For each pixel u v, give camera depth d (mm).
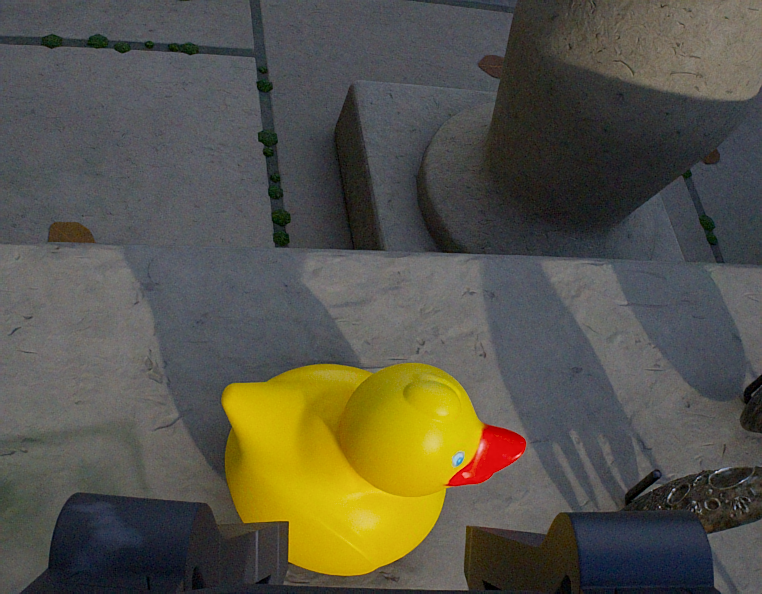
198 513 133
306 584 331
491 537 179
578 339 422
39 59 1159
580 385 408
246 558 163
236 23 1282
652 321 439
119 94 1161
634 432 403
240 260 397
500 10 1455
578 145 865
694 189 1351
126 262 382
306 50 1288
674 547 129
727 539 386
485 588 182
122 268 380
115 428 343
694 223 1310
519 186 969
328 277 404
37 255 372
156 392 355
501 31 1424
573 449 390
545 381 405
